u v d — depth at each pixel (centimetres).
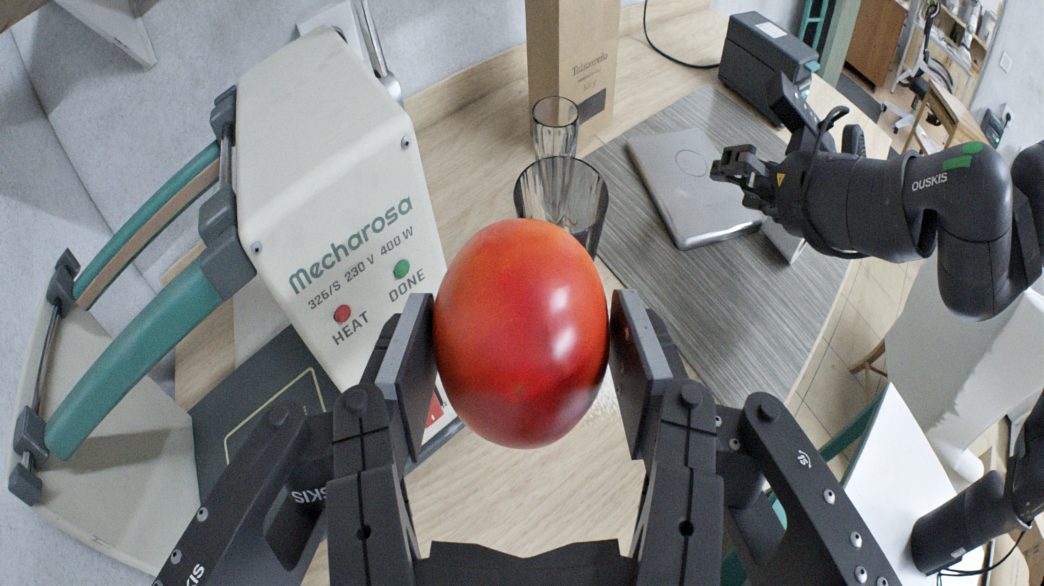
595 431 36.6
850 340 128.4
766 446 5.9
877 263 148.2
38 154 20.0
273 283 16.4
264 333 44.9
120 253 20.1
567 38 47.6
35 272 18.3
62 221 24.7
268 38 43.2
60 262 17.3
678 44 82.5
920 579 29.4
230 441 34.9
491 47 68.2
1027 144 58.7
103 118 29.7
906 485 39.2
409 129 17.6
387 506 5.1
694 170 53.4
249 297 48.2
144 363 15.1
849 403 113.9
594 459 35.1
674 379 8.4
